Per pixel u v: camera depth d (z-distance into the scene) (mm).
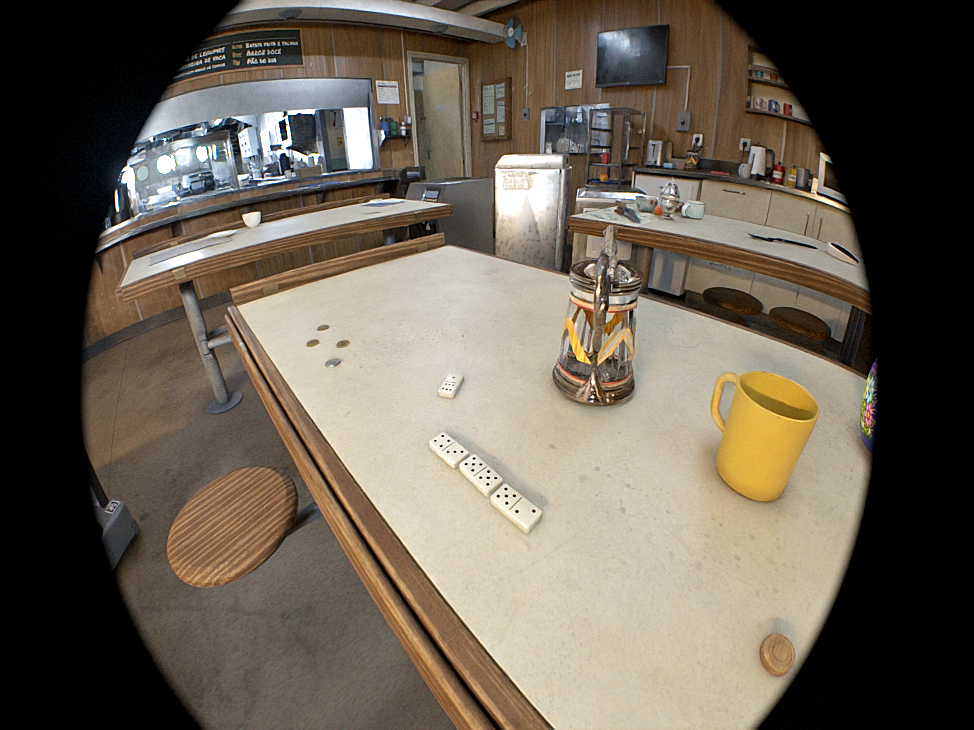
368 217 1905
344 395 504
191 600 1018
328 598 1055
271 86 3074
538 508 327
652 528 312
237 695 814
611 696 211
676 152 3041
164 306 3013
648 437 411
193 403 1949
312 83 3320
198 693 794
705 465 370
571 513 331
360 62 3550
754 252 1159
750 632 230
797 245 1294
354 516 338
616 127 3374
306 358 600
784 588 251
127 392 2080
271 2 2218
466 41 4306
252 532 691
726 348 581
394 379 534
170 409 1905
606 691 214
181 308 3128
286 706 810
